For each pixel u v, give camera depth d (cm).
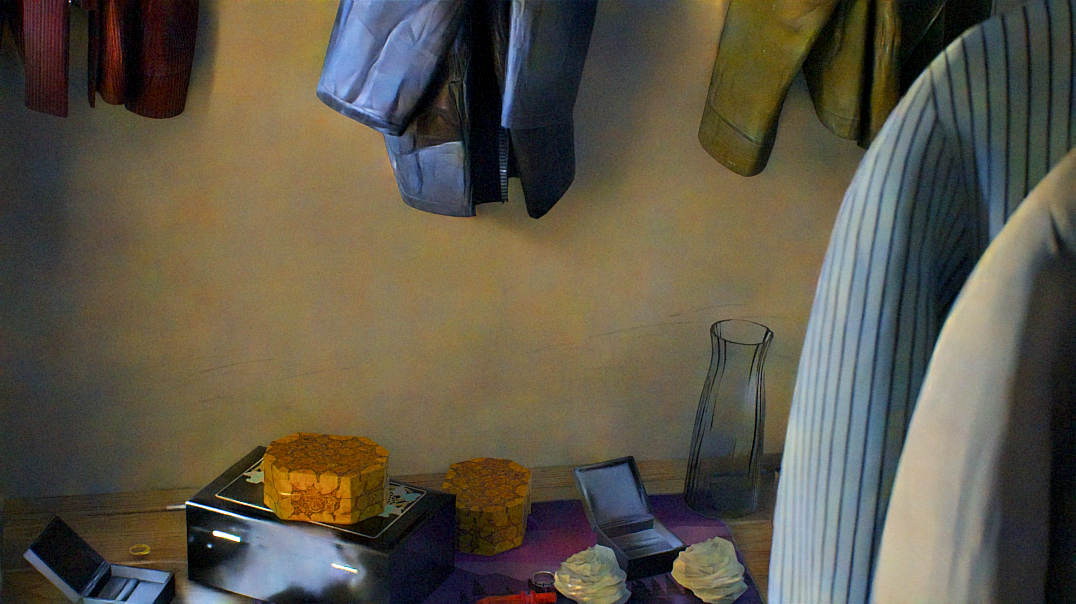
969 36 86.8
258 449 241.2
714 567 232.2
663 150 249.9
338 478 225.1
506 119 231.7
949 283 91.7
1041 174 87.3
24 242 241.0
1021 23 86.6
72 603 230.3
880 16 234.1
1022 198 87.5
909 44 240.9
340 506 226.2
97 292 244.6
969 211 89.1
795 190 254.6
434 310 252.4
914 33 240.0
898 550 83.6
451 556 235.8
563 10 231.6
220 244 245.0
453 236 249.4
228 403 252.4
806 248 257.6
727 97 240.5
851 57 235.0
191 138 239.8
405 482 235.7
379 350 253.1
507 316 254.3
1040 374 78.2
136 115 237.8
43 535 228.2
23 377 246.9
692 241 254.8
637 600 233.6
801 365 94.5
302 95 240.2
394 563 223.5
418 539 227.6
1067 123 87.0
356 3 226.5
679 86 247.3
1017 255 77.0
